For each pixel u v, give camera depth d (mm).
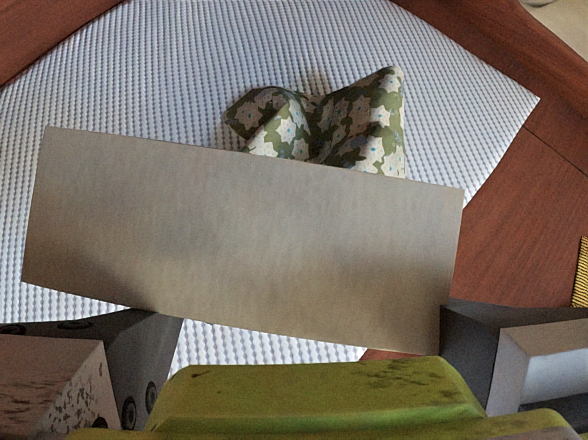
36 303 306
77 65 416
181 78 414
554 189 394
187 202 107
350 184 108
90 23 446
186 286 107
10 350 66
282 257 107
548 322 79
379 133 314
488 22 474
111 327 85
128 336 84
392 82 332
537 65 456
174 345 120
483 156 400
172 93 405
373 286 107
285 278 107
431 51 461
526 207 381
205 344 305
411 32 472
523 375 64
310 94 416
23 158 362
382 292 107
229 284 107
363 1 491
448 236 107
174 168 108
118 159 108
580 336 67
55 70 411
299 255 107
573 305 331
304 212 107
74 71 412
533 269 353
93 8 443
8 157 361
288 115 343
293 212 107
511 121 425
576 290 345
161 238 107
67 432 55
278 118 336
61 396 55
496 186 389
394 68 339
